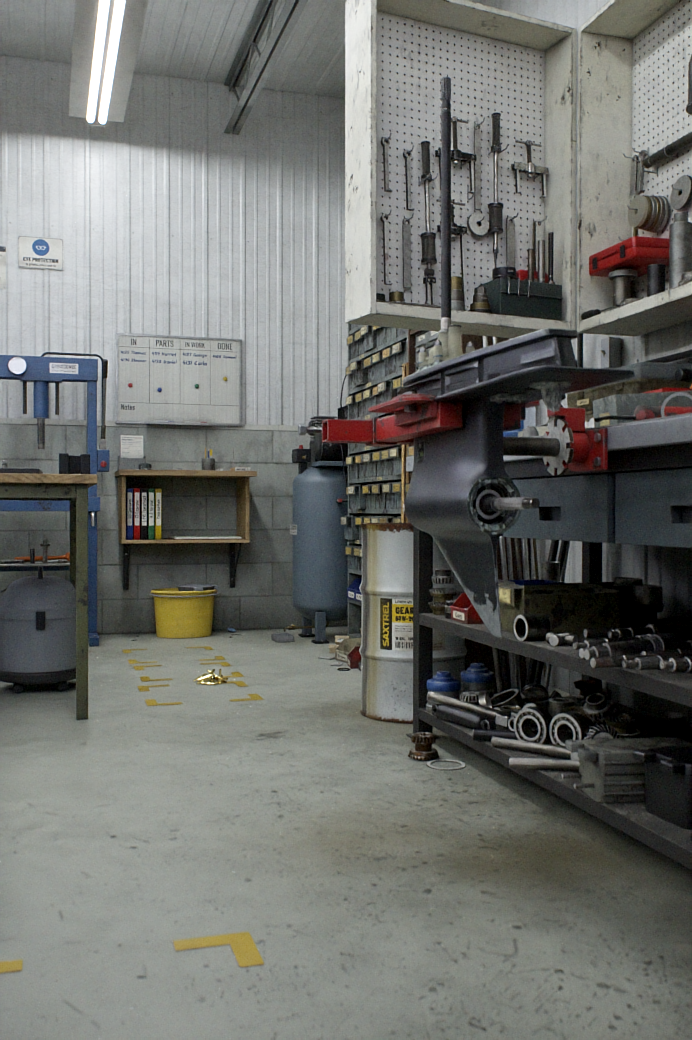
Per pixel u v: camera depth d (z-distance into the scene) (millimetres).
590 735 2553
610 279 3070
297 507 5589
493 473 1909
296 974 1580
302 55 5708
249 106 5681
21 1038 1390
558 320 3183
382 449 4970
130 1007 1475
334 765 2872
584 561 3405
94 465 5567
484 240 3215
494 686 3937
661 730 2784
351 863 2075
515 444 2102
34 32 5444
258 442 6158
